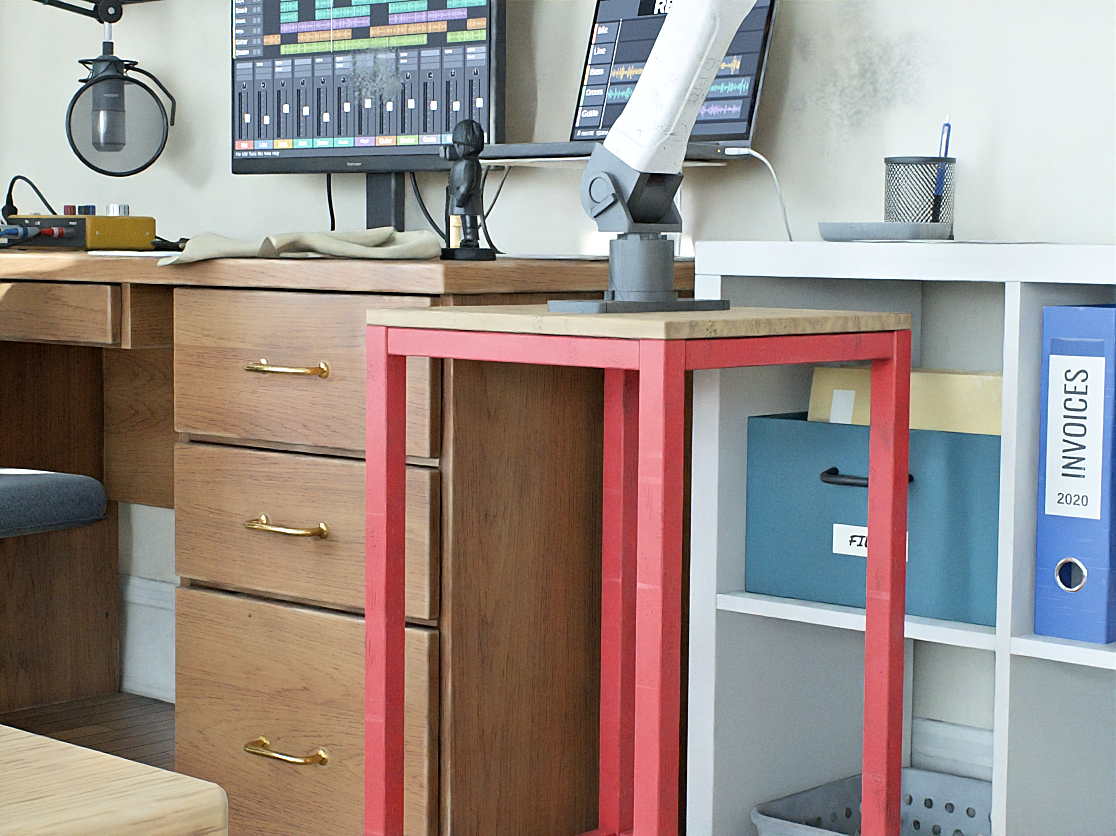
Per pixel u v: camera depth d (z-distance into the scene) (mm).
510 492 2289
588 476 2379
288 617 2375
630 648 2366
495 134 2886
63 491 2688
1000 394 2271
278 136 3169
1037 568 2127
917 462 2216
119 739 3366
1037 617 2130
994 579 2165
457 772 2256
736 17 2016
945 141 2502
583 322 1902
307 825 2372
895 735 2139
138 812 433
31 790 442
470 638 2258
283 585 2378
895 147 2654
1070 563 2176
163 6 3580
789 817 2436
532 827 2347
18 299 2680
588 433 2375
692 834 2392
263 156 3194
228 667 2448
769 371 2400
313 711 2355
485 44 2884
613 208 2064
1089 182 2484
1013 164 2547
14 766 461
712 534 2352
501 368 2267
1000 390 2271
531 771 2340
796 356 1983
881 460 2115
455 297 2211
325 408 2317
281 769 2396
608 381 2344
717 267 2328
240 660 2433
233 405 2418
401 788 2123
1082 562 2094
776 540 2336
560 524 2350
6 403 3508
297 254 2404
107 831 427
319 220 3355
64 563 3609
